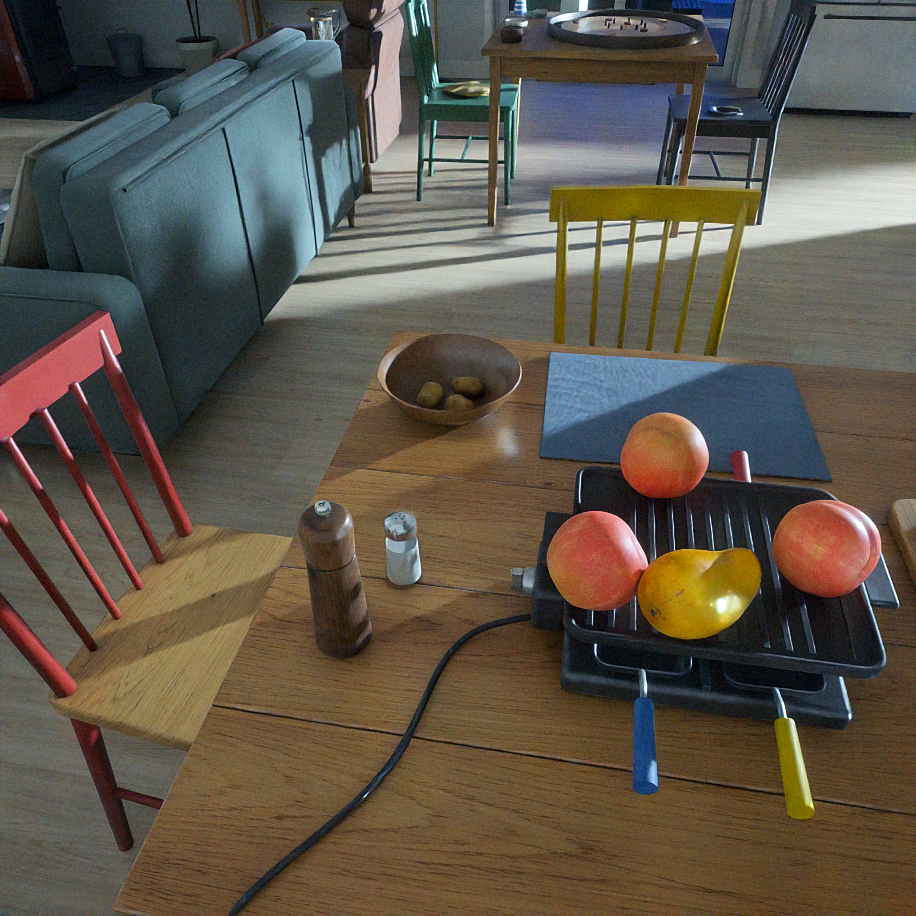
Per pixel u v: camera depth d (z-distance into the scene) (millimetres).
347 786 630
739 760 646
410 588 799
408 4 3208
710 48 2981
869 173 4021
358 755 652
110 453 1105
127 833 1290
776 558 644
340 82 2965
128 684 1051
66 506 2015
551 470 949
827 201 3707
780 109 3164
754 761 645
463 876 574
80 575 1822
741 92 5366
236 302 2256
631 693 670
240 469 2131
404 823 606
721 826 602
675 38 2984
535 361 1150
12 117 4976
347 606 688
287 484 2079
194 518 1976
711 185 3892
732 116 3250
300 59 2642
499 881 571
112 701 1030
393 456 973
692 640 622
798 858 583
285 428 2280
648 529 722
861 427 1014
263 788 629
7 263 1957
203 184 2005
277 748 657
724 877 572
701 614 577
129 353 1759
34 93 5153
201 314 2065
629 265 1525
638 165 4143
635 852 587
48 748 1471
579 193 1453
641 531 721
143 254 1778
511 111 3433
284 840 596
